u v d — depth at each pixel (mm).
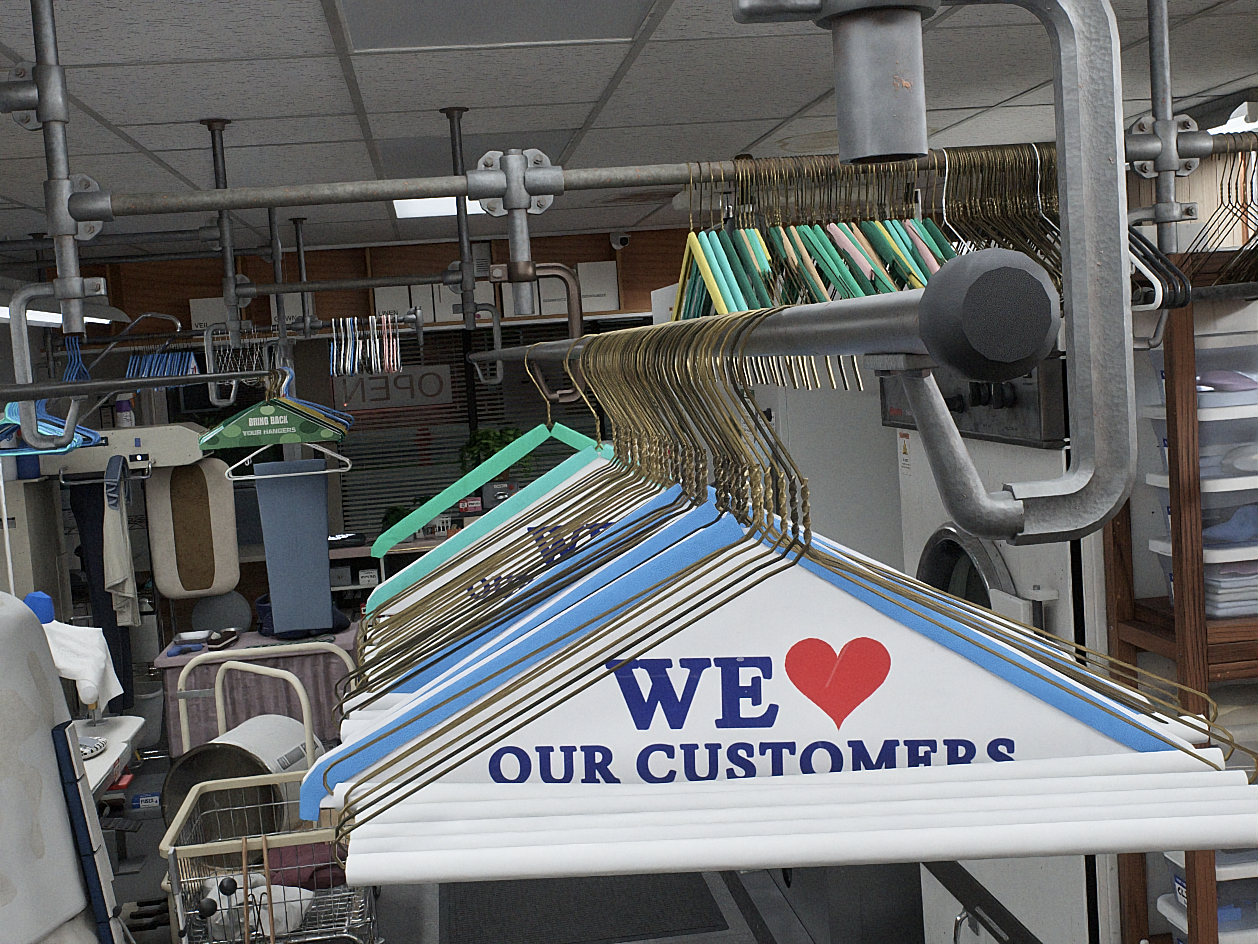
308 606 5314
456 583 1054
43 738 3009
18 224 5885
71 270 1918
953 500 473
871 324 461
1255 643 2447
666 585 689
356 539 8464
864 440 4077
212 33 2837
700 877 5304
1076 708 697
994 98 4378
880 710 703
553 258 8320
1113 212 472
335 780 714
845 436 4069
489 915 5074
